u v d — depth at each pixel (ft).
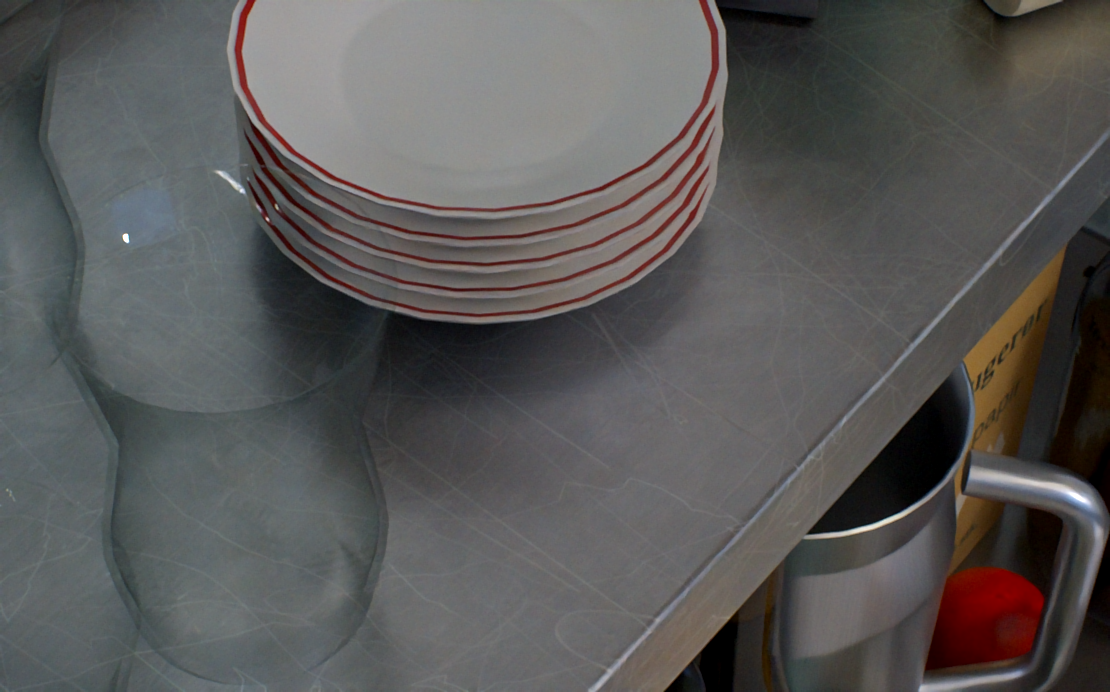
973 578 3.382
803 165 1.982
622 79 1.860
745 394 1.827
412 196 1.741
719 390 1.829
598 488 1.768
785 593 2.829
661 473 1.778
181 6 2.096
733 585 1.784
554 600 1.705
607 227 1.799
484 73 1.864
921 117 2.020
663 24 1.876
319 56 1.863
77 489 1.761
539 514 1.753
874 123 2.015
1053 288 3.315
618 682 1.687
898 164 1.985
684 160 1.798
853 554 2.792
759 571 1.816
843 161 1.986
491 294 1.784
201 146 1.987
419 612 1.697
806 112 2.022
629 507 1.758
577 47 1.885
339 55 1.873
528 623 1.692
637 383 1.832
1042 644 3.116
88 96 2.023
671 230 1.824
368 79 1.858
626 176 1.752
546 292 1.832
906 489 3.166
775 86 2.041
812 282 1.900
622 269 1.841
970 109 2.027
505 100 1.846
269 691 1.654
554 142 1.819
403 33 1.891
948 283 1.901
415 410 1.813
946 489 2.838
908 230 1.937
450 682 1.661
